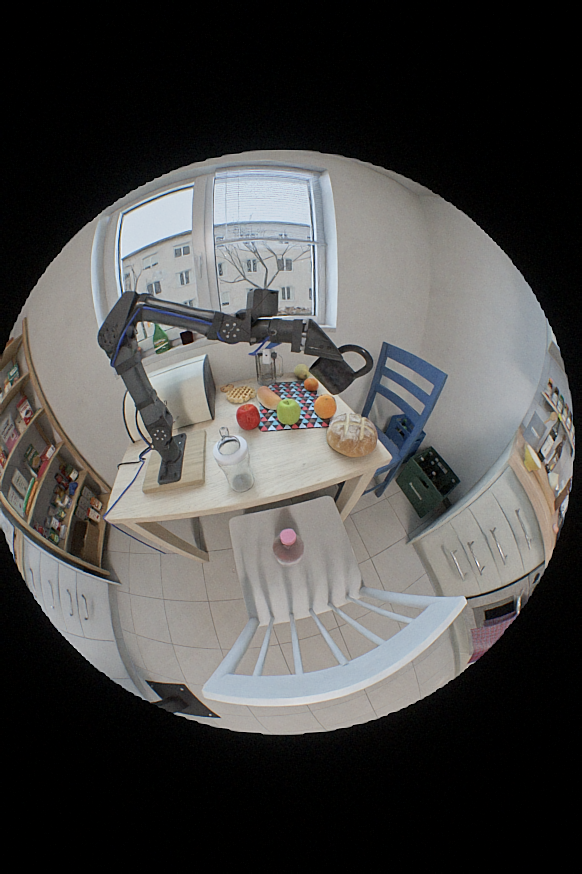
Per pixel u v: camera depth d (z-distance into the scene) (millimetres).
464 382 666
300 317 799
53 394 377
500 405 423
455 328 570
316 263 583
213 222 302
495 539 214
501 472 257
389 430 1340
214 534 987
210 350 705
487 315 281
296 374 784
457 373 701
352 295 646
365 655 92
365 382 1068
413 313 737
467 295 337
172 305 212
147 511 347
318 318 820
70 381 428
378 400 1215
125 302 148
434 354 840
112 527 894
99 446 773
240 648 165
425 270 479
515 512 152
